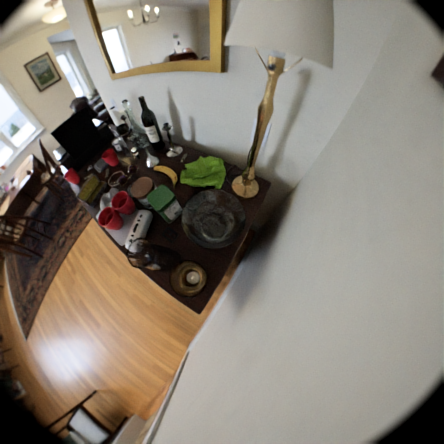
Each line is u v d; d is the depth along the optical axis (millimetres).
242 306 413
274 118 413
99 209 515
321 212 252
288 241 370
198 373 280
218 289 1037
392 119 89
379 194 105
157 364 678
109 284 988
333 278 130
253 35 102
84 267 1031
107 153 600
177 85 466
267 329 192
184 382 299
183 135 737
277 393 68
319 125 340
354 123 204
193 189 565
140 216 443
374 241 93
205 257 438
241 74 334
